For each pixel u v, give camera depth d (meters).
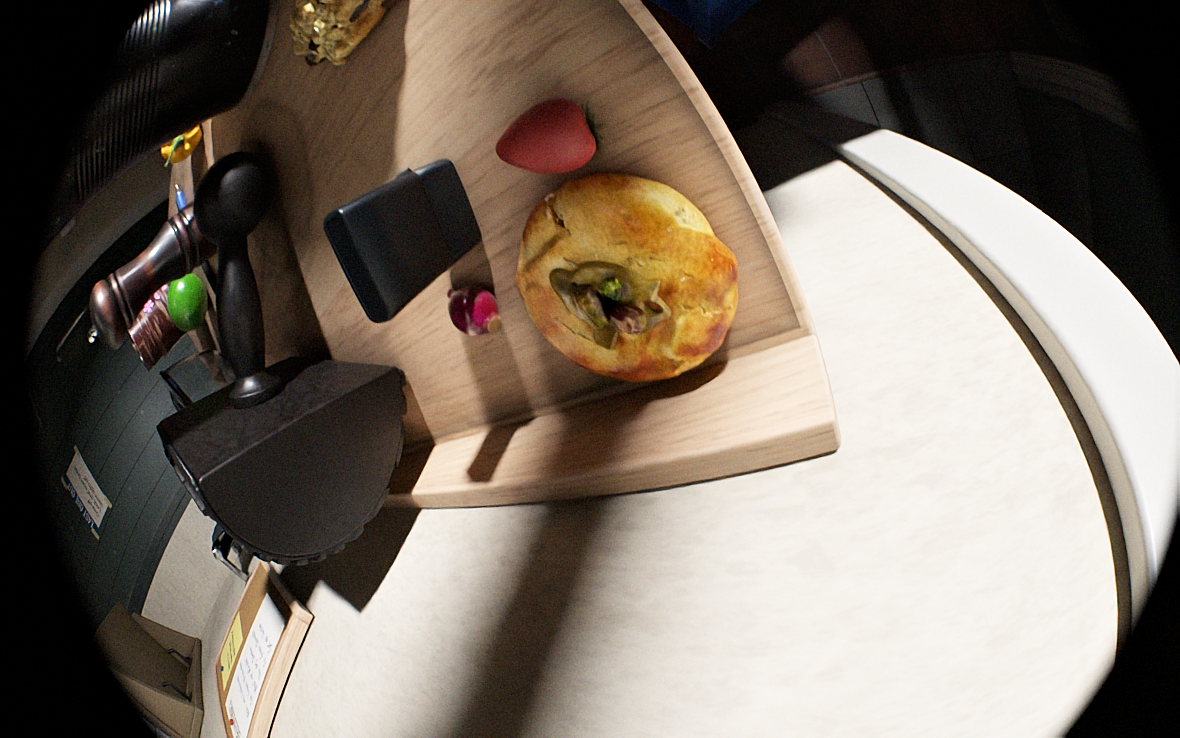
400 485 0.244
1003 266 0.093
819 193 0.270
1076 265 0.061
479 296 0.150
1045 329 0.069
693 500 0.136
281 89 0.105
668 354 0.140
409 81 0.105
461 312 0.148
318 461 0.148
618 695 0.088
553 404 0.199
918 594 0.064
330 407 0.157
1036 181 0.525
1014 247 0.092
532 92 0.105
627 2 0.079
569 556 0.146
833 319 0.162
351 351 0.218
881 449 0.104
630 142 0.111
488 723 0.093
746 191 0.112
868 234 0.192
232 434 0.117
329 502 0.152
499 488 0.180
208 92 0.069
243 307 0.137
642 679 0.090
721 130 0.102
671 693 0.082
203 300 0.227
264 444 0.117
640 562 0.127
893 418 0.109
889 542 0.081
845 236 0.204
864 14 0.498
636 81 0.097
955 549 0.065
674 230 0.111
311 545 0.136
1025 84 0.336
